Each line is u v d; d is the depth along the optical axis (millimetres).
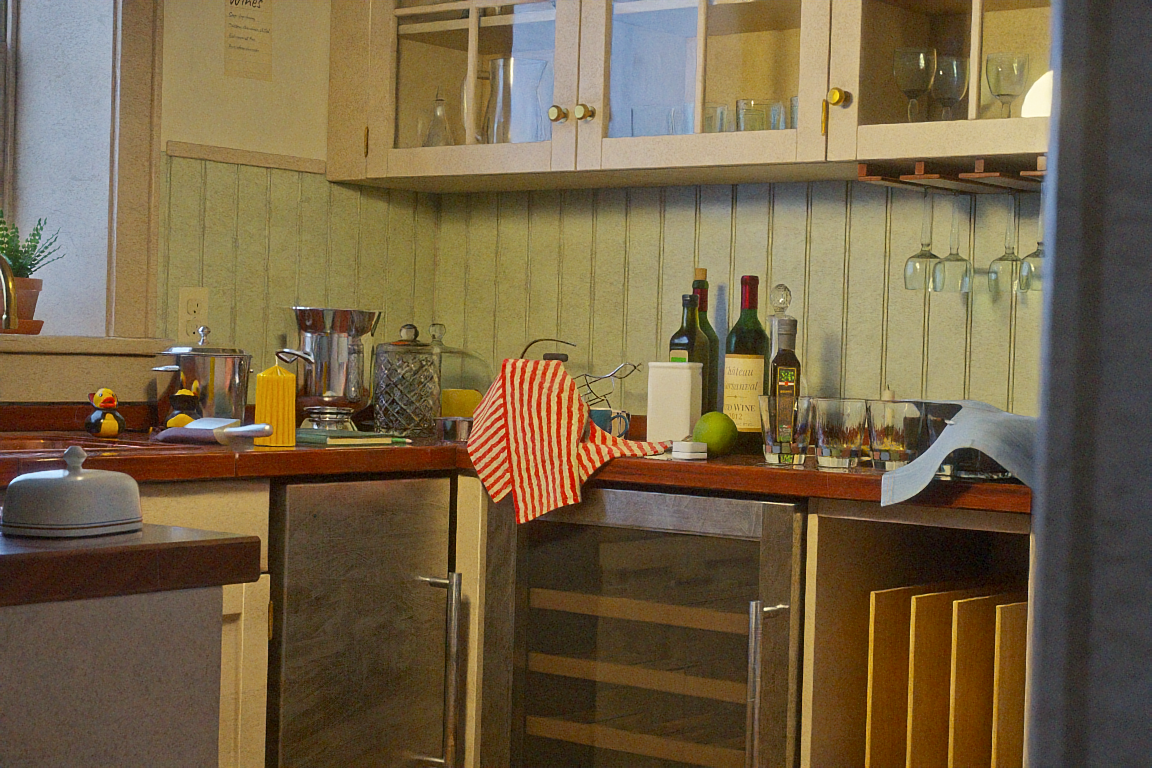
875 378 3674
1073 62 432
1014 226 3514
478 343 4250
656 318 3971
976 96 3194
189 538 1736
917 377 3622
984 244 3544
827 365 3735
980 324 3548
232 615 3118
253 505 3137
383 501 3352
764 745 3099
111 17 3643
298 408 3791
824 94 3358
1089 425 432
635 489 3292
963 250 3568
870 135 3305
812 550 3082
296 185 4005
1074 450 432
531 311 4163
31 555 1589
